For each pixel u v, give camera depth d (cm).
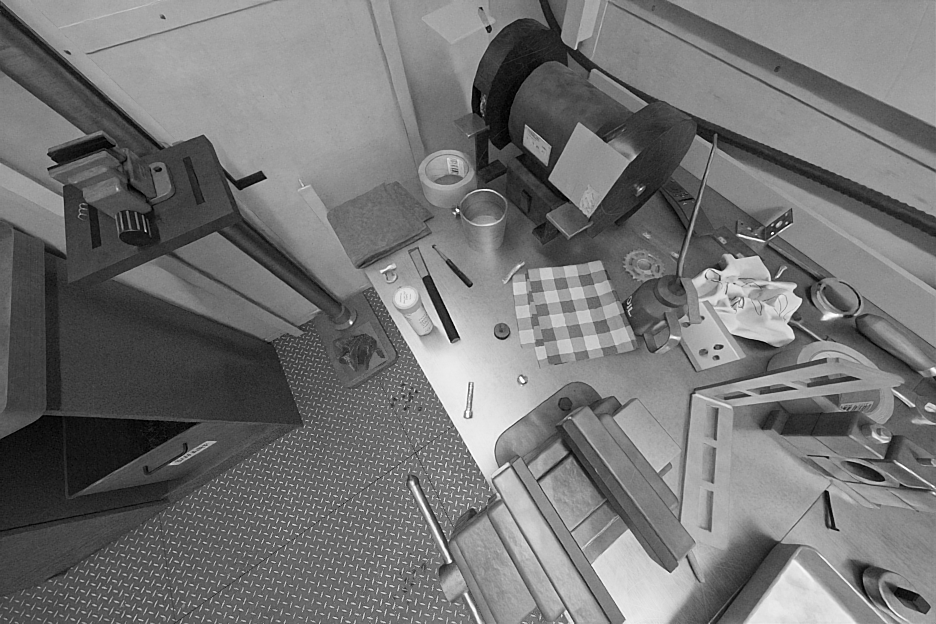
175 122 65.1
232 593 99.8
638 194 38.0
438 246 51.3
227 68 63.3
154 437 100.7
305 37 66.5
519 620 22.4
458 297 46.9
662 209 53.7
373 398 126.3
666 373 41.1
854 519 33.6
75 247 46.6
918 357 39.0
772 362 40.7
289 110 75.1
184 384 80.0
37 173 59.5
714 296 42.4
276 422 106.8
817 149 43.4
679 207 51.5
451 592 26.9
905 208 38.3
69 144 42.9
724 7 42.3
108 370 64.2
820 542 32.8
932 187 36.7
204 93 64.2
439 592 98.8
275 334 136.2
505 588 23.2
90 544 94.8
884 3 32.0
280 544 105.3
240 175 79.9
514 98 42.4
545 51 41.6
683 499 34.3
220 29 58.7
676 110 31.6
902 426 37.6
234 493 112.4
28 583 91.7
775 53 41.7
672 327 35.7
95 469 87.8
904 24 31.6
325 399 126.5
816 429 32.4
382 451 117.4
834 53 36.4
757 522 33.7
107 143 44.2
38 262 61.7
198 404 80.5
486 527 24.9
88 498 85.6
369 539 105.3
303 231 103.8
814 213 45.6
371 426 121.5
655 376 41.0
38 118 54.6
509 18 78.6
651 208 53.8
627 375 41.1
